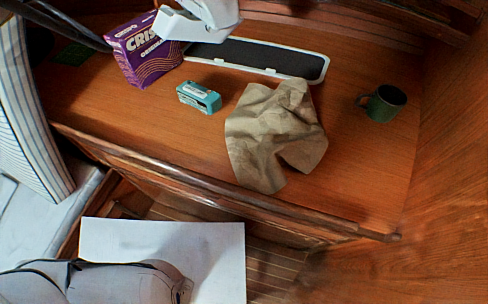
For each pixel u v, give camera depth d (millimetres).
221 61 739
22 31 388
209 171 599
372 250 593
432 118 590
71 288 259
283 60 765
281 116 617
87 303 251
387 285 420
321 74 734
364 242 672
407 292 342
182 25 392
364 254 626
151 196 1182
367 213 553
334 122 664
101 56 796
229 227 680
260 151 596
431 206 433
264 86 690
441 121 531
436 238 362
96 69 764
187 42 815
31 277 191
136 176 792
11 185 825
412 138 645
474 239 265
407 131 655
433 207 424
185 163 608
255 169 592
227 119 646
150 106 685
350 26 812
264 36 830
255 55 780
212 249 651
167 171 582
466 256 262
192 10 376
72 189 803
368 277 520
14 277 173
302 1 770
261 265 1275
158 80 730
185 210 1200
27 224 781
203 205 870
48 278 219
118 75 746
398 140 641
